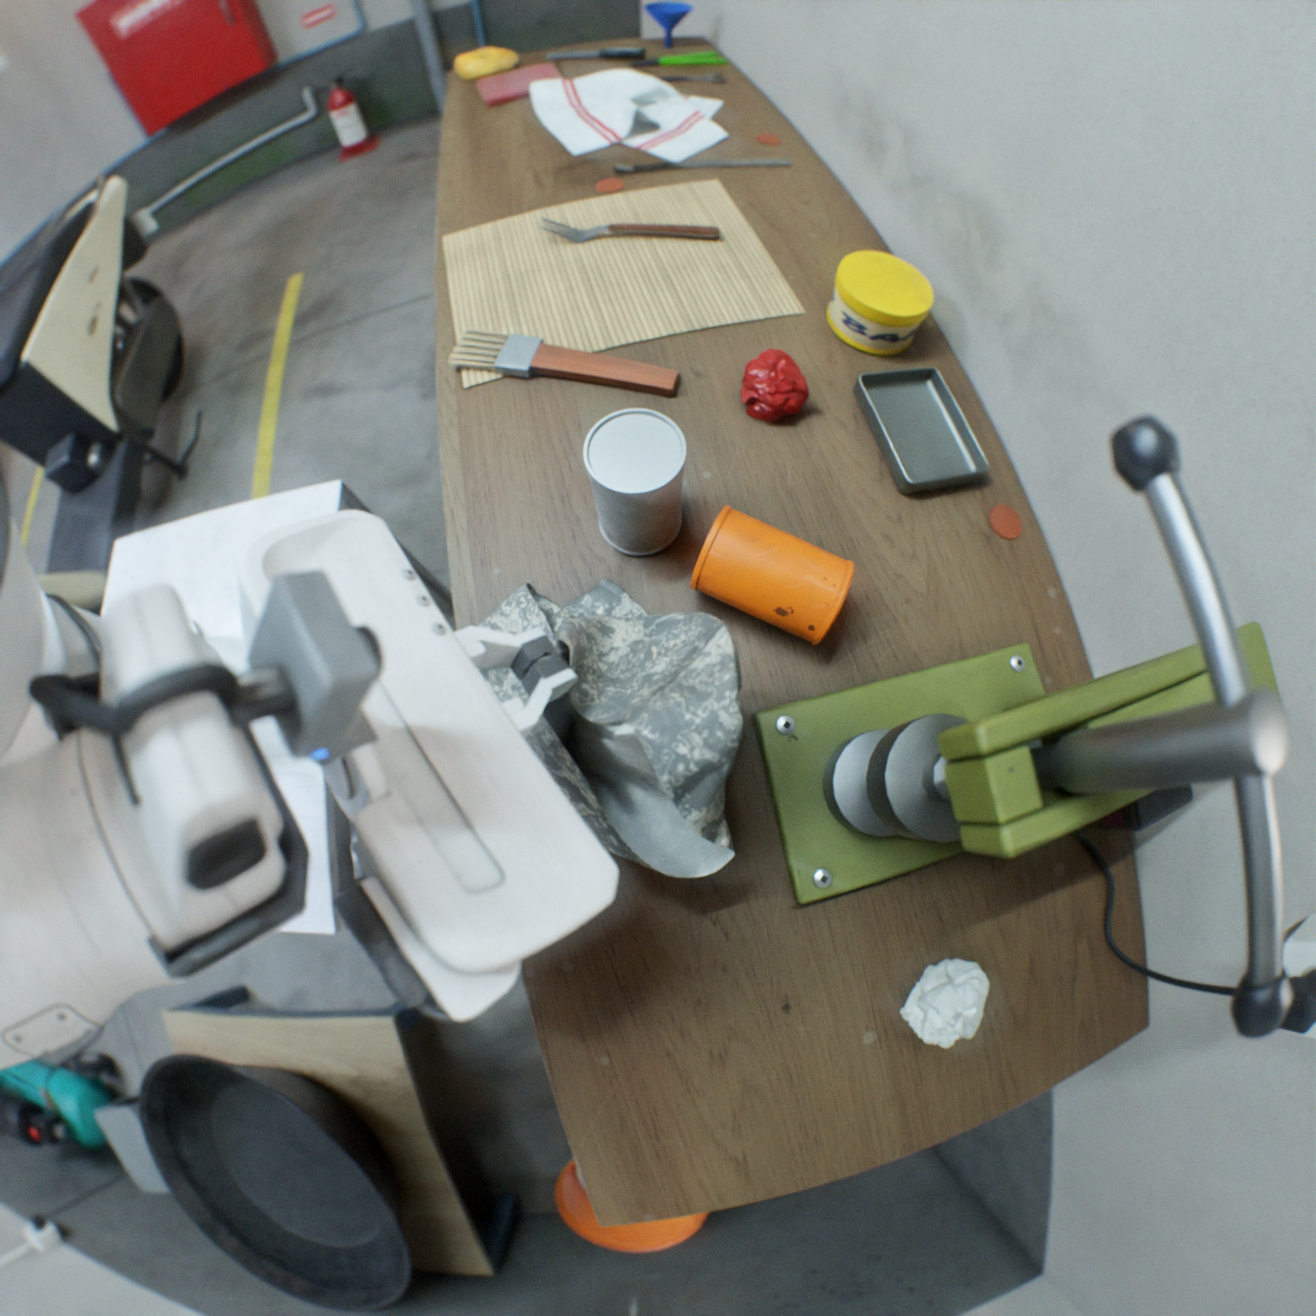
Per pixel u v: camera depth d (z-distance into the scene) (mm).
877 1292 523
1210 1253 151
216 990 1047
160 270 1696
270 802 145
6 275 1227
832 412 479
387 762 185
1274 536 220
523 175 575
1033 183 307
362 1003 1063
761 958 376
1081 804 173
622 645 310
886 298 443
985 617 435
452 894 170
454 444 471
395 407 1414
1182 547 107
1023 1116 564
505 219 546
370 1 1123
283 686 120
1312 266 117
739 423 475
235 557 540
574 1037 362
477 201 562
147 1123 553
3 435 752
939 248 465
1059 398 389
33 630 107
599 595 424
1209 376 235
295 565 201
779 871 391
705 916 384
